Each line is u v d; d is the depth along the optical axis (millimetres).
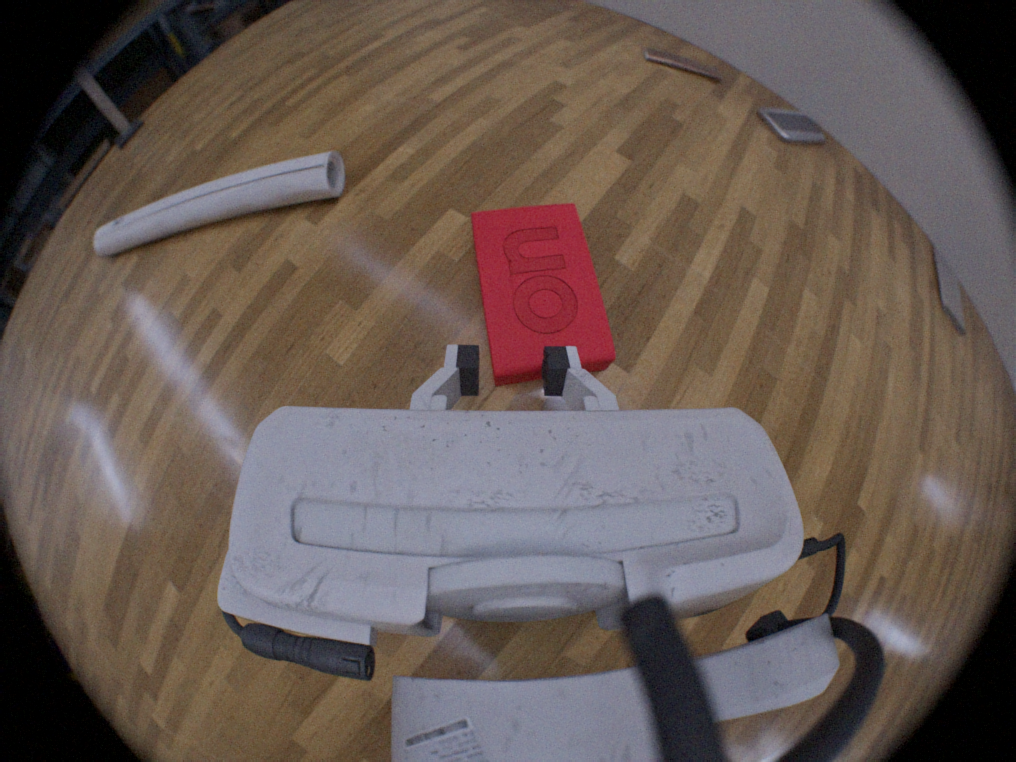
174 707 147
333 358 229
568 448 122
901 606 184
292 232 253
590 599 98
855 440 225
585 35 338
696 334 240
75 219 272
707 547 95
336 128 283
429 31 334
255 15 1287
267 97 304
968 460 220
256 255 248
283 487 104
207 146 286
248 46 355
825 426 227
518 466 116
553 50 323
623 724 52
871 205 296
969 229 223
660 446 124
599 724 51
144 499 197
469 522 105
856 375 238
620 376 232
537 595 89
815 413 229
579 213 260
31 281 248
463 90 297
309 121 287
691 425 130
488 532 103
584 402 147
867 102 242
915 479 216
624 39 341
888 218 295
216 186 221
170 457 207
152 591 178
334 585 84
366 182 265
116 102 796
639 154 280
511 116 287
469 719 53
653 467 118
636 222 261
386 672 182
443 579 85
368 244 250
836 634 52
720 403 229
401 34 333
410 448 119
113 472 199
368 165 270
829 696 167
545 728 50
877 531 205
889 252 279
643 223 261
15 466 179
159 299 238
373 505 105
